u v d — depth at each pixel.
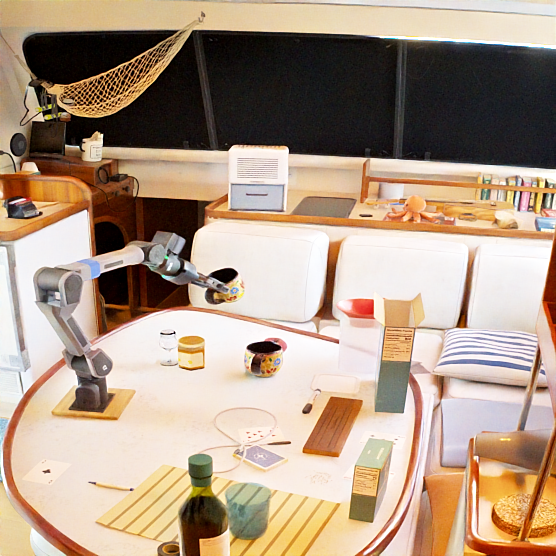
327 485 1.459
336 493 1.432
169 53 3.066
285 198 3.201
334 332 2.873
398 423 1.712
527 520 0.975
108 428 1.658
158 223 4.261
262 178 3.154
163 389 1.858
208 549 1.119
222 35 3.177
